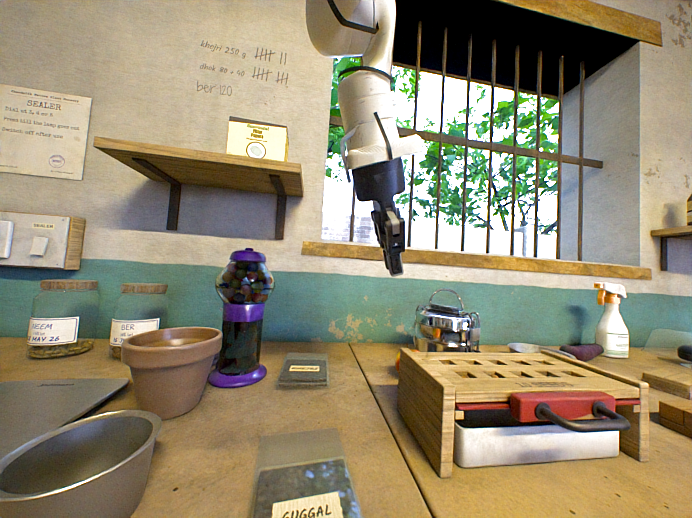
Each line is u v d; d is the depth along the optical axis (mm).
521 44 959
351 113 291
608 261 966
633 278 859
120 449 214
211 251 637
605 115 1011
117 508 168
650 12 932
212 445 258
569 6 866
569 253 1116
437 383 249
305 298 672
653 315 872
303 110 693
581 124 999
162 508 189
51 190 584
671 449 299
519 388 257
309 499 195
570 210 1125
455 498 213
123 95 618
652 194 895
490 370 304
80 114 598
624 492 231
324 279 683
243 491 207
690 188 928
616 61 986
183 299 622
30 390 311
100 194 601
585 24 872
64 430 195
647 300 871
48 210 581
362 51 291
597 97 1046
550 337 797
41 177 582
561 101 985
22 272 568
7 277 563
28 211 575
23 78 584
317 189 691
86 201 595
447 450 235
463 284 753
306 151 690
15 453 169
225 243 644
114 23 622
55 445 190
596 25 880
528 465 258
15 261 532
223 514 187
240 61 670
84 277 588
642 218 883
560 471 252
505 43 959
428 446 258
